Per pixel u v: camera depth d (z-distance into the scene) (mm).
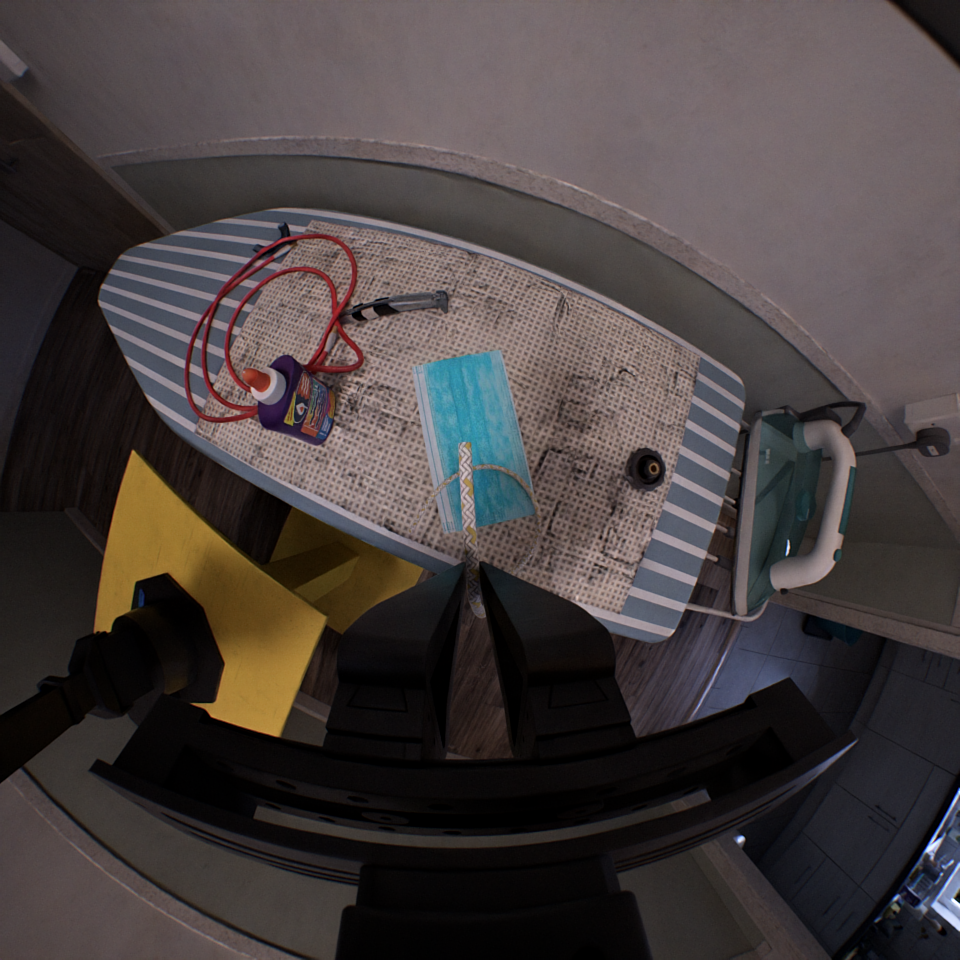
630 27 99
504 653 102
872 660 1361
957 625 340
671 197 244
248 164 314
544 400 360
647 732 1200
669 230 287
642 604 356
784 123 114
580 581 351
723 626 1260
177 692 306
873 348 241
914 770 688
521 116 211
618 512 359
